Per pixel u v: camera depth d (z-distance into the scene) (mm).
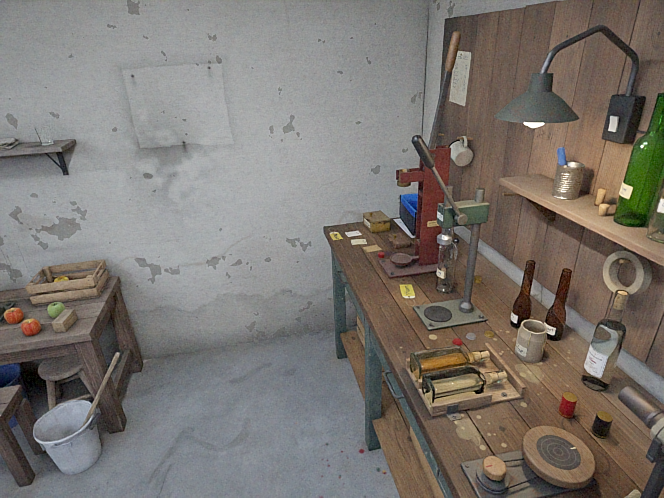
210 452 1966
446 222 1256
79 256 2230
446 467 927
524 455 900
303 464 1889
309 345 2641
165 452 1976
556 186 1148
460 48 1754
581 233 1227
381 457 1904
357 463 1882
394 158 2362
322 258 2540
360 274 1722
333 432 2039
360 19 2023
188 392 2319
